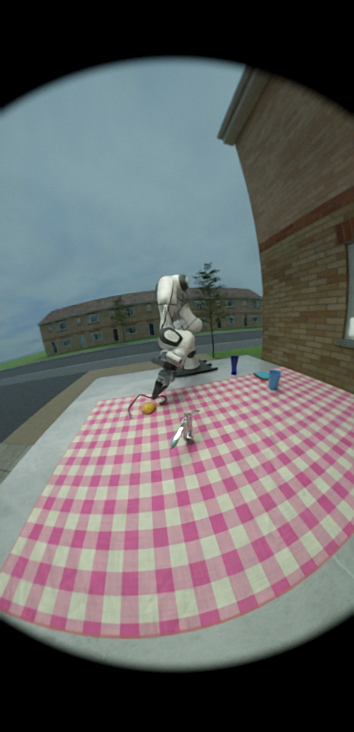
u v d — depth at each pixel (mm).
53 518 157
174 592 71
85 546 124
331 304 875
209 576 88
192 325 888
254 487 220
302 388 551
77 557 102
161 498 232
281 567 73
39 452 335
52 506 182
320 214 614
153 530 166
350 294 689
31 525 127
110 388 870
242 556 106
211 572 93
